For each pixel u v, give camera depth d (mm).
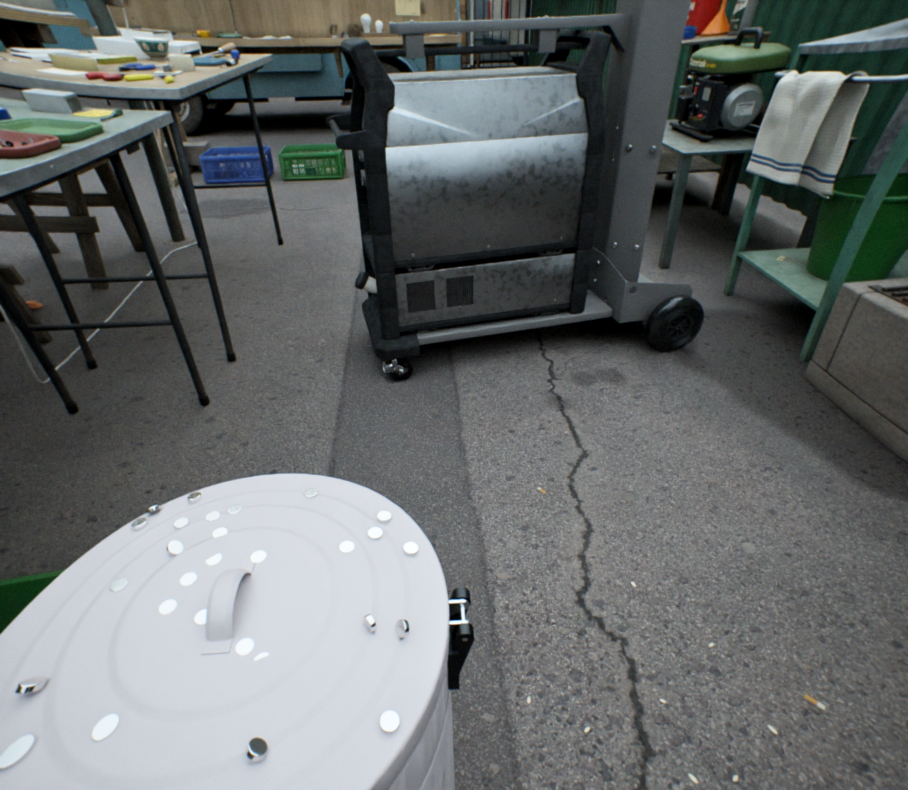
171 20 3483
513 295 1697
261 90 4983
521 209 1560
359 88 1546
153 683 367
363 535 473
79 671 381
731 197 2943
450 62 4968
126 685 368
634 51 1504
